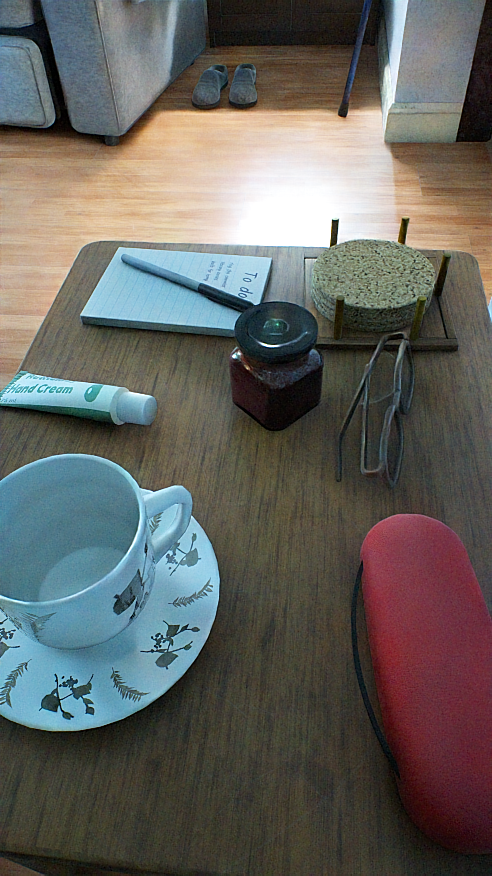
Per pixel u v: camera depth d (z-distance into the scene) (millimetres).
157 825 279
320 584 354
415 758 260
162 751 299
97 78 1773
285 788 286
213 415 445
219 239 1575
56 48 1745
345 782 287
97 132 1907
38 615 266
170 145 1950
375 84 2204
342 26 2409
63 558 355
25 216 1694
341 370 470
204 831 277
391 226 1580
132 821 280
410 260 511
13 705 301
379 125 1979
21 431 443
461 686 275
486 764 255
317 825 276
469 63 1726
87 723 293
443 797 248
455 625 294
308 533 376
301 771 291
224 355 488
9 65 1790
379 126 1974
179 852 272
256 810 281
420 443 419
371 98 2124
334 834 274
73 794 289
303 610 344
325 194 1703
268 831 276
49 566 350
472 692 274
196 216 1656
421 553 321
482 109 1800
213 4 2404
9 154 1956
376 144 1891
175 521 328
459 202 1644
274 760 294
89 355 495
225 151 1905
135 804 285
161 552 333
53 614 266
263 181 1768
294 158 1854
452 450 414
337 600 347
